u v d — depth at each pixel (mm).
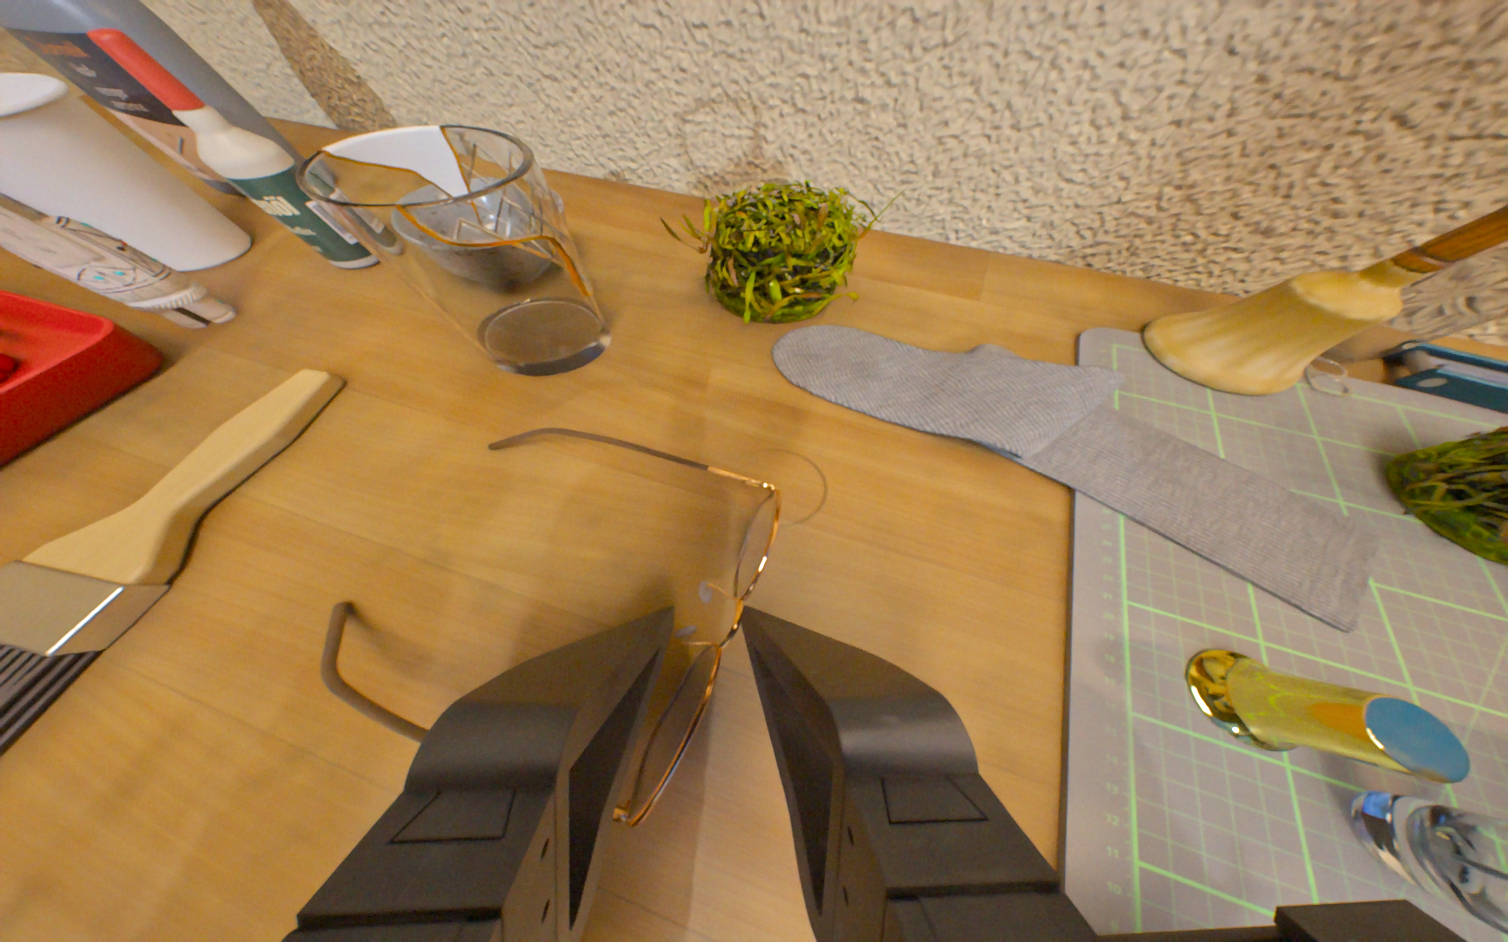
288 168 199
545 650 139
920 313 242
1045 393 183
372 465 177
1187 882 110
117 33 151
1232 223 242
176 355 209
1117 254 279
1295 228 235
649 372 211
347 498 168
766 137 277
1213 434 194
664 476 178
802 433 192
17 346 206
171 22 336
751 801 119
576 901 58
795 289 201
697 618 146
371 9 278
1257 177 219
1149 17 180
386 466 177
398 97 337
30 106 173
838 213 189
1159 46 187
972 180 263
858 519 169
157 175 215
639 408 198
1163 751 126
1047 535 167
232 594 147
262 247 262
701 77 255
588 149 328
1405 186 205
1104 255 282
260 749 123
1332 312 172
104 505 164
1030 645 144
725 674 137
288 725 126
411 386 202
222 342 215
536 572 154
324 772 120
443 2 260
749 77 247
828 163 281
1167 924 106
